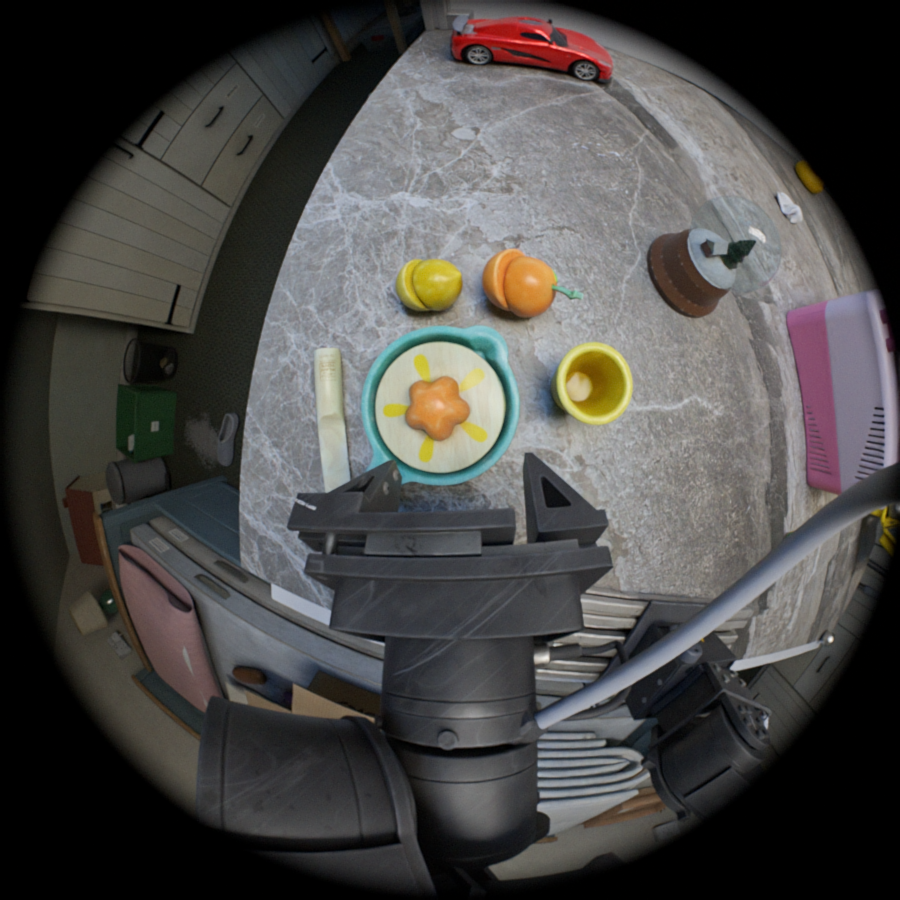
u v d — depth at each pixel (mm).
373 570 87
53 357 588
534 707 71
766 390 214
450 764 50
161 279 792
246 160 849
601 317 230
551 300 205
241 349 1110
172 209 652
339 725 55
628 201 206
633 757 432
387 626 78
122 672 540
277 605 710
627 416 240
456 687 66
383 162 224
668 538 250
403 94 203
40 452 548
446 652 74
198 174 659
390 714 66
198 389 1164
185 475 1247
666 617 224
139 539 629
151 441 1067
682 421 234
